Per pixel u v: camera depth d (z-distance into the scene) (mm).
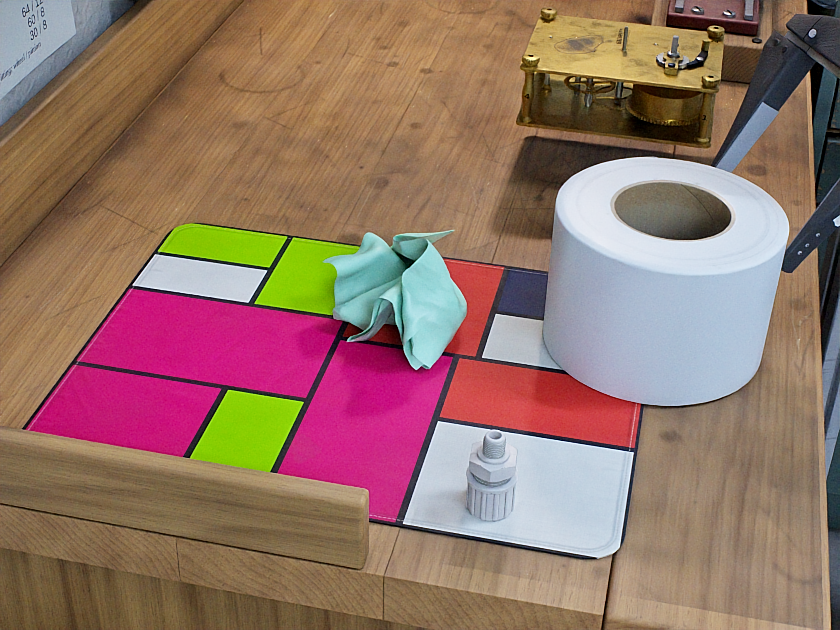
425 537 788
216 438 854
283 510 750
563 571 768
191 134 1205
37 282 1000
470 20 1443
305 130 1217
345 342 945
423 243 921
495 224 1088
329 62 1342
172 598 842
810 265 1049
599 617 742
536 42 1131
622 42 1136
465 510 805
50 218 1077
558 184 1146
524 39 1404
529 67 1088
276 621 832
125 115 1201
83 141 1124
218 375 909
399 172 1155
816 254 1065
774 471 845
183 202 1104
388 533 790
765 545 789
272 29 1408
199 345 937
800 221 1106
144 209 1093
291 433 861
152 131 1207
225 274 1013
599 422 878
